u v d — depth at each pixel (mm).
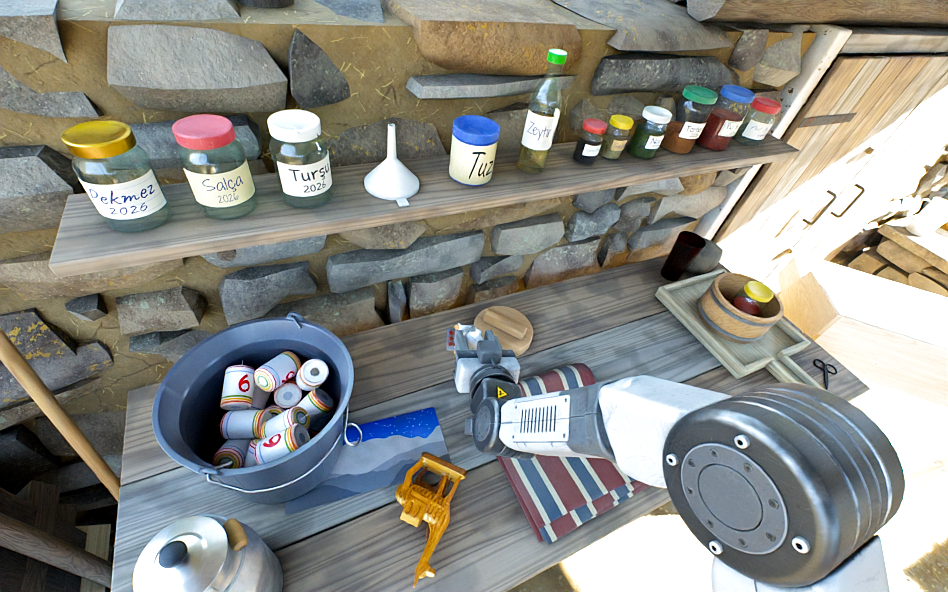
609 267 1627
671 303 1305
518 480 871
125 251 580
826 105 1344
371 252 1043
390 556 769
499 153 913
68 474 1138
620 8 988
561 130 1054
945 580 1650
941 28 1499
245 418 773
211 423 811
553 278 1430
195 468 612
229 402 765
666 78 1005
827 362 1249
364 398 982
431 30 741
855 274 1710
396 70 789
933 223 2320
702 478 258
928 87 1543
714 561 270
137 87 612
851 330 1383
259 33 664
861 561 231
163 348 962
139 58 602
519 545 808
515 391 597
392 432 930
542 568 787
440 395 1012
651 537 1624
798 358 1246
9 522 768
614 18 947
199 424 770
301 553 755
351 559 759
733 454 239
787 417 240
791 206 1762
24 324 821
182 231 621
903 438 2094
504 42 782
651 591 1499
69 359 905
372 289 1156
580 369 1070
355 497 832
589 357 1150
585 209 1261
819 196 1809
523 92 912
